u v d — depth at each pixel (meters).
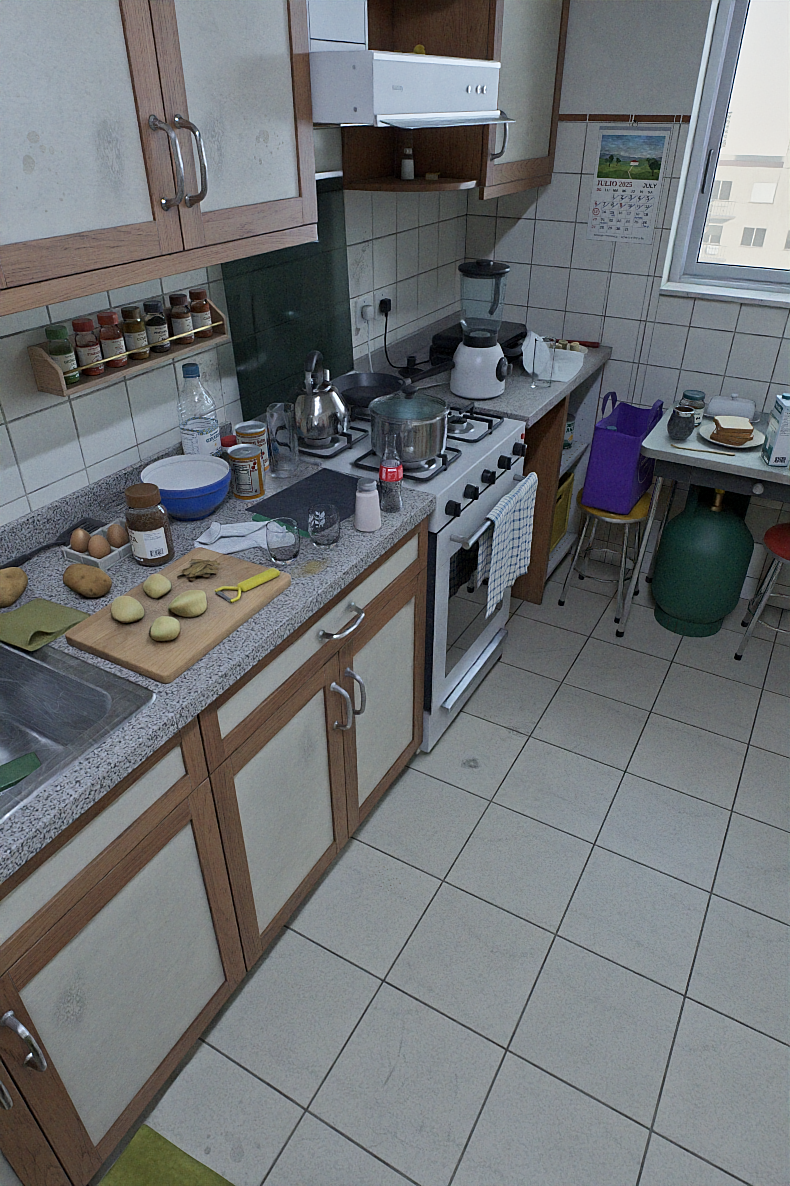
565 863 1.977
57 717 1.279
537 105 2.372
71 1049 1.180
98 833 1.099
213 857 1.377
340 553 1.530
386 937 1.803
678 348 2.696
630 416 2.747
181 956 1.386
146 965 1.296
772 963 1.750
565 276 2.769
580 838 2.046
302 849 1.710
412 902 1.881
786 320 2.493
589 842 2.035
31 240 1.053
